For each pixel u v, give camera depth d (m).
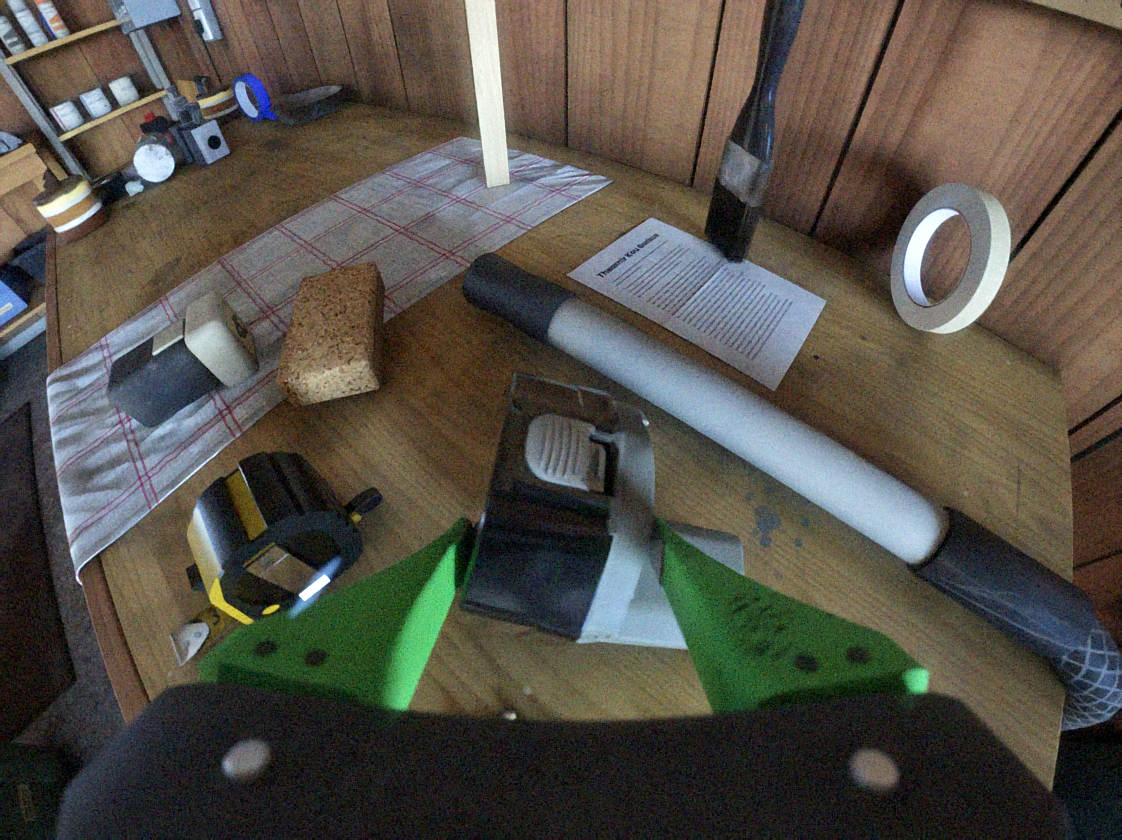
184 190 0.531
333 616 0.082
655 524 0.146
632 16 0.341
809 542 0.201
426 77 0.570
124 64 1.517
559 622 0.127
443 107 0.594
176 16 1.042
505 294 0.274
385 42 0.567
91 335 0.327
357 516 0.205
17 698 0.755
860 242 0.346
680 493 0.223
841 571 0.191
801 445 0.197
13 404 1.456
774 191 0.374
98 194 0.529
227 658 0.063
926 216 0.270
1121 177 0.175
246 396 0.269
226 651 0.065
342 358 0.245
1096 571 0.318
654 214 0.393
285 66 0.805
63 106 1.277
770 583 0.191
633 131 0.433
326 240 0.385
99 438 0.248
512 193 0.421
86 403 0.269
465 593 0.122
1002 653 0.154
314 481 0.176
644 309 0.308
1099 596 0.326
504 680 0.170
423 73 0.568
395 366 0.282
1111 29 0.140
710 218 0.353
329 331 0.260
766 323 0.298
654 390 0.233
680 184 0.436
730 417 0.212
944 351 0.282
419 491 0.227
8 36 1.002
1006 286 0.270
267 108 0.704
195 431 0.252
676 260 0.345
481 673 0.172
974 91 0.212
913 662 0.060
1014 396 0.253
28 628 0.875
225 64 1.020
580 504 0.128
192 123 0.561
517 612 0.125
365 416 0.258
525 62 0.452
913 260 0.298
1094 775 0.366
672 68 0.355
